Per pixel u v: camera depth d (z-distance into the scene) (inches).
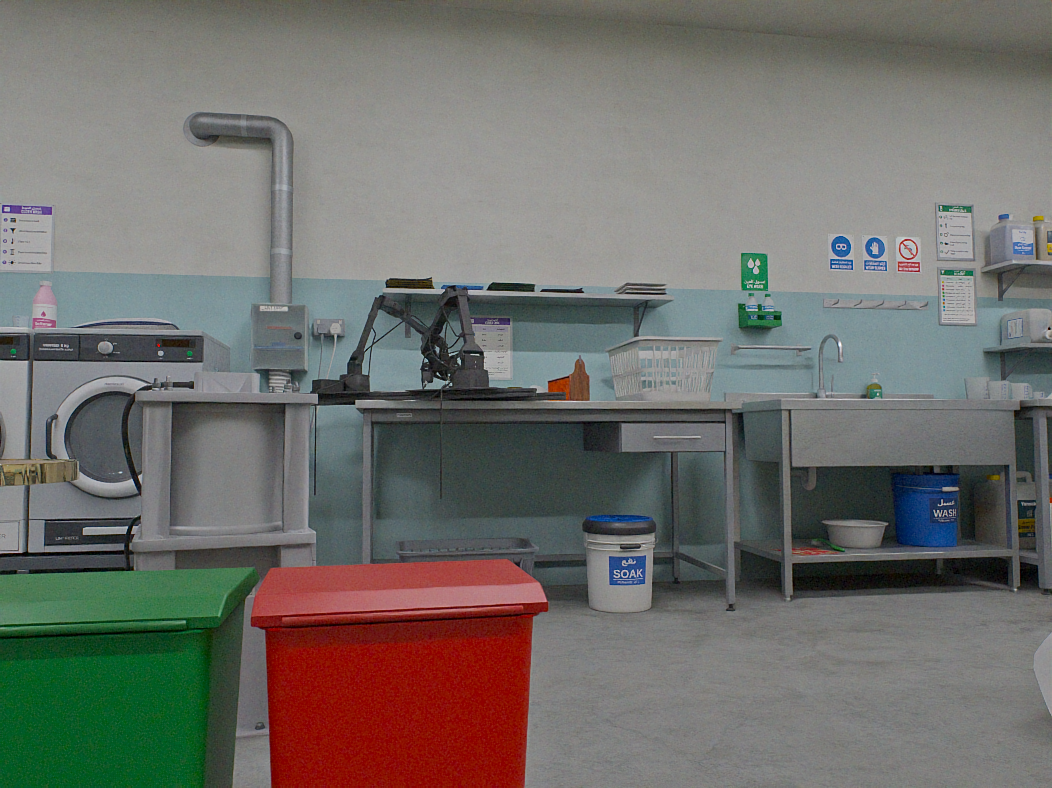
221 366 138.25
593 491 161.68
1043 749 75.03
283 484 83.01
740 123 171.09
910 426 147.23
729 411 136.81
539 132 163.65
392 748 43.31
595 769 70.92
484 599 44.87
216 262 151.88
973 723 81.89
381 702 43.20
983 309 178.47
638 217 166.23
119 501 120.90
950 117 179.58
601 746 76.19
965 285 177.89
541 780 68.69
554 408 130.63
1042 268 174.81
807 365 170.79
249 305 152.47
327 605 43.17
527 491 159.46
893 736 78.43
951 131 179.44
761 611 134.77
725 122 170.53
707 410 136.50
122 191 149.74
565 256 163.22
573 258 163.47
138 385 120.58
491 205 161.22
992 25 170.27
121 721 41.09
